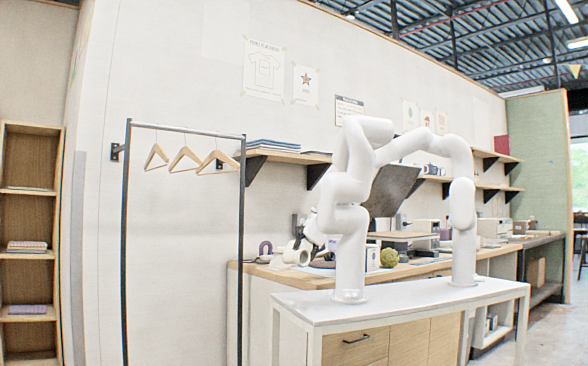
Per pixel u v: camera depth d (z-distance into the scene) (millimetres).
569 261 3573
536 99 4032
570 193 3644
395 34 3090
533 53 6359
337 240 1985
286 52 2310
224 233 1981
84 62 1632
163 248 1778
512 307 2711
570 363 2080
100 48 1647
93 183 1602
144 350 1669
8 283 2032
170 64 1858
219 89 2019
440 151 1528
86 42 1683
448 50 6761
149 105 1783
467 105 3691
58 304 1939
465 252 1397
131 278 1671
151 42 1801
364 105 2703
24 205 2141
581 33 5275
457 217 1364
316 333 996
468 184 1361
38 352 2069
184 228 1851
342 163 1386
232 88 2067
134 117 1735
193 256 1868
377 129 1210
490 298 1248
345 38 2640
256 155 1952
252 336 1739
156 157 1790
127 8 1730
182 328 1796
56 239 1972
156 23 1820
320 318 1023
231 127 2049
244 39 2133
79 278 1527
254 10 2187
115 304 1613
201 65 1962
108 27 1671
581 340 2449
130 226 1691
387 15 5550
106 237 1619
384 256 1788
